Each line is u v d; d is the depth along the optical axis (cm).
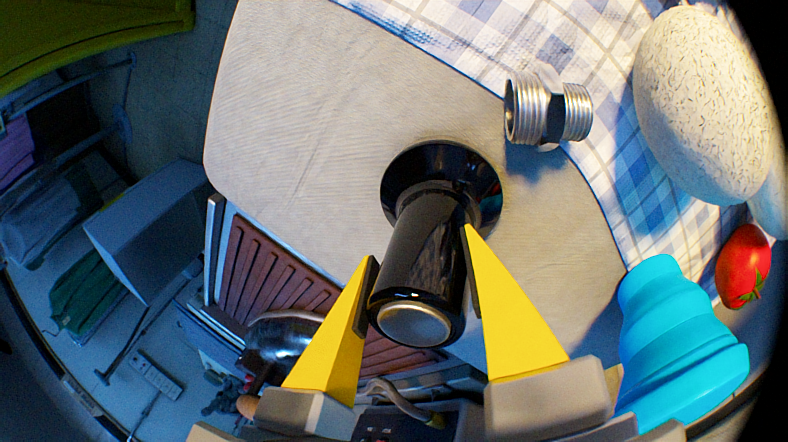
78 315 107.9
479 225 10.5
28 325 220.3
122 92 141.2
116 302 138.3
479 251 6.5
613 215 8.7
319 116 12.0
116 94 145.2
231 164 16.2
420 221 8.1
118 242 96.6
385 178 11.5
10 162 70.9
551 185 9.6
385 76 9.7
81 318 107.3
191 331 69.7
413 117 10.4
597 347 13.9
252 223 23.3
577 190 9.1
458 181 9.5
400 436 26.7
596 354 14.4
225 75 12.1
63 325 96.5
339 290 24.2
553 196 9.9
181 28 86.6
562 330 14.4
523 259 12.5
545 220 10.7
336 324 7.1
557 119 5.9
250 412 22.3
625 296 9.3
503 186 10.7
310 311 27.7
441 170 9.7
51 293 98.7
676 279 6.0
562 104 5.5
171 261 134.3
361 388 38.5
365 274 8.7
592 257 10.5
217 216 23.1
